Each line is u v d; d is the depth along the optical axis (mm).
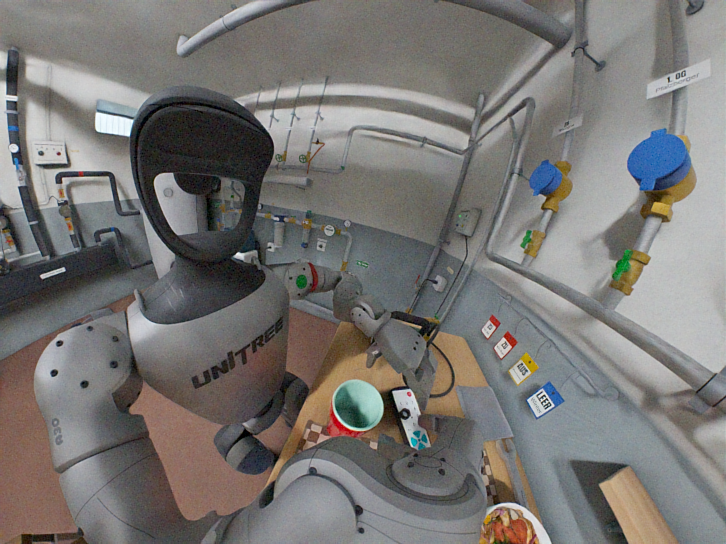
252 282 173
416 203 1076
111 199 573
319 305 1669
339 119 920
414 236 1179
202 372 103
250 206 125
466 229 697
